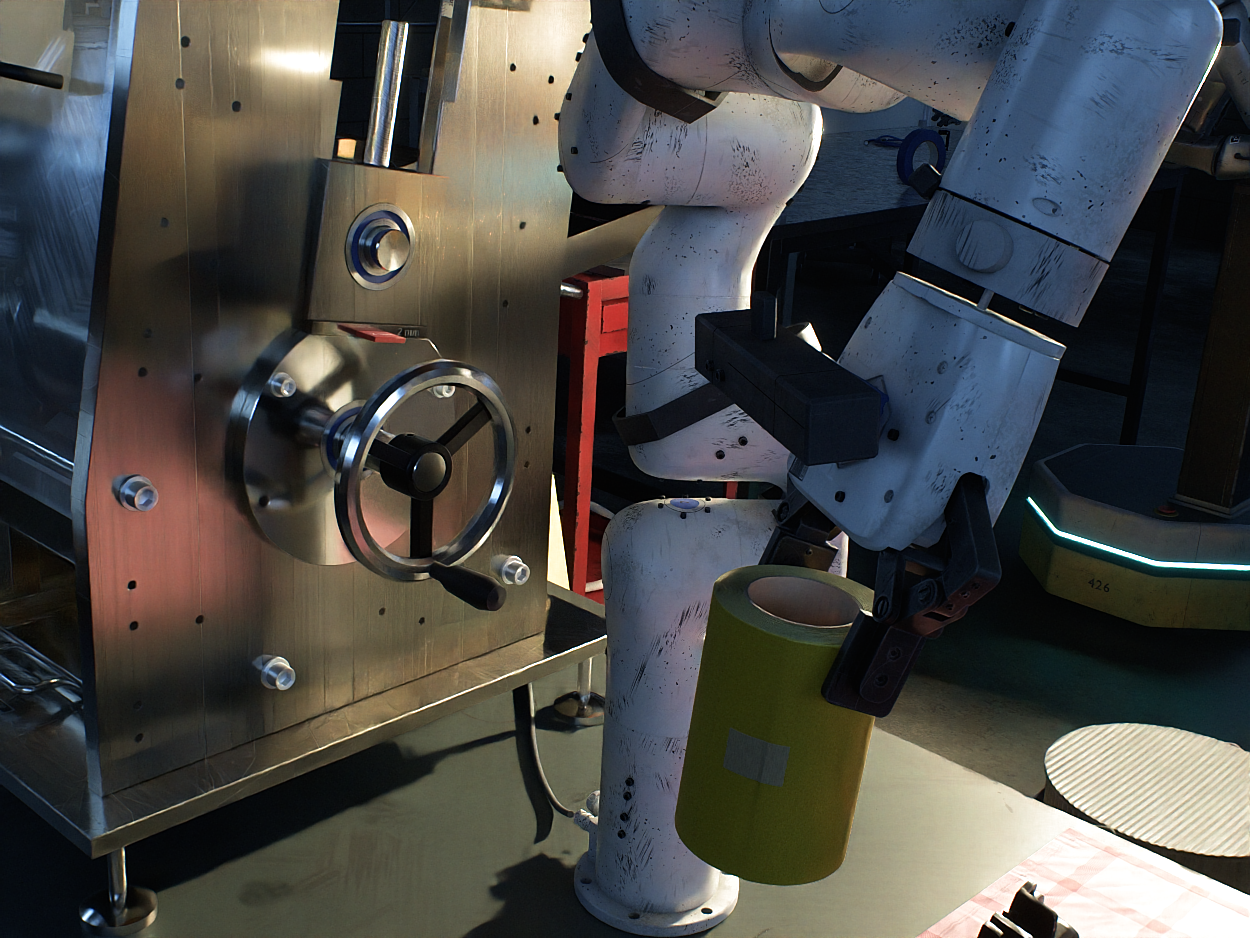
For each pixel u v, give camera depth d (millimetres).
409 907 1162
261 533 1149
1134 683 3015
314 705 1240
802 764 650
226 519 1130
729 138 980
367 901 1166
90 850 1073
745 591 667
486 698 1321
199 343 1074
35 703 1242
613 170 963
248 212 1074
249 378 1111
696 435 1057
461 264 1227
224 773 1157
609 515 3169
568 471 2525
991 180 604
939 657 3073
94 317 1026
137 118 997
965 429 602
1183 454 3558
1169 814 1897
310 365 1131
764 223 1046
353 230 1131
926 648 3109
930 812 1330
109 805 1109
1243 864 1825
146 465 1069
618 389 4726
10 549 1358
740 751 655
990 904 1207
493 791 1322
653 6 860
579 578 2581
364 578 1242
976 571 585
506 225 1251
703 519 1082
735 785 660
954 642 3144
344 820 1267
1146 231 7976
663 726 1104
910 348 629
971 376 600
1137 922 1197
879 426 577
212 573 1134
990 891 1223
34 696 1252
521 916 1159
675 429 1052
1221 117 3406
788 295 4661
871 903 1200
